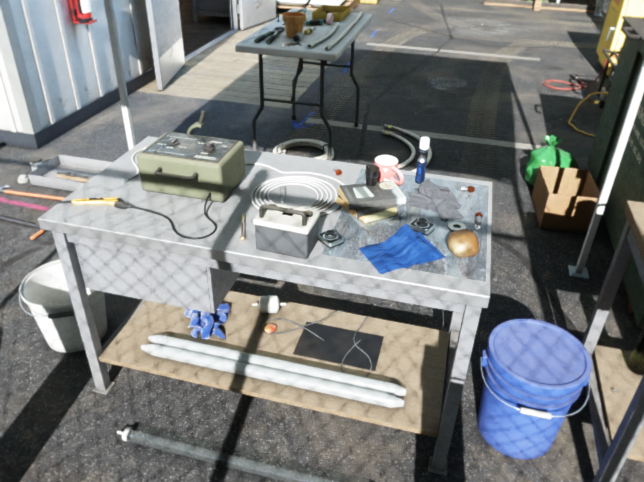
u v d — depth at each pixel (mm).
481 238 1624
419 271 1484
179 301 1782
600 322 2029
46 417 1991
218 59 5797
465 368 1583
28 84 3689
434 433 1769
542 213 3118
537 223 3189
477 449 1921
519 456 1883
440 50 6294
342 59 5897
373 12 7942
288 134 4183
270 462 1861
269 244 1525
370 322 2199
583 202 3015
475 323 1492
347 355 2042
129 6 4652
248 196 1803
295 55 3156
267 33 3368
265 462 1861
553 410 1742
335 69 5591
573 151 4045
